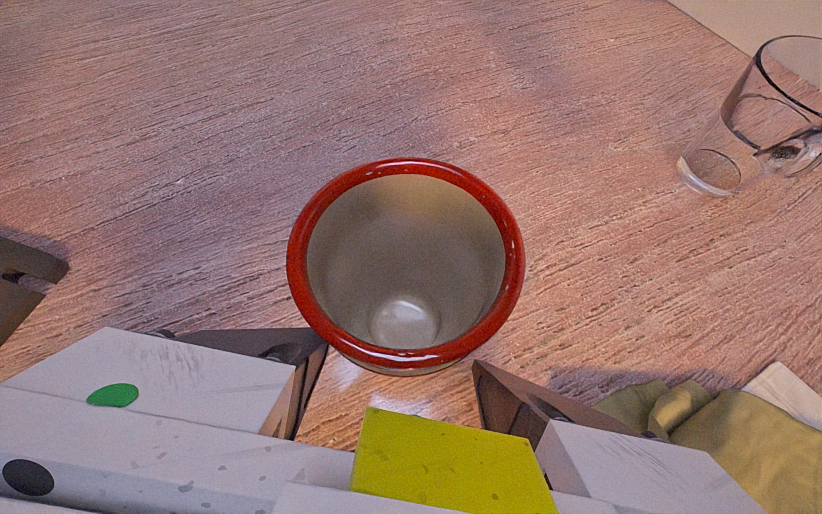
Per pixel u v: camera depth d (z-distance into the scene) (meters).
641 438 0.081
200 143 0.278
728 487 0.073
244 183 0.261
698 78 0.339
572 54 0.350
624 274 0.237
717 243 0.251
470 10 0.380
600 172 0.279
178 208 0.249
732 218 0.262
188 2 0.368
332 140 0.285
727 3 0.357
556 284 0.232
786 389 0.203
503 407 0.106
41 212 0.244
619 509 0.061
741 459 0.161
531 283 0.232
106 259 0.229
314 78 0.319
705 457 0.080
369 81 0.320
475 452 0.050
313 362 0.100
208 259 0.232
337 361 0.204
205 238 0.239
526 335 0.215
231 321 0.213
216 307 0.217
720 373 0.209
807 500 0.175
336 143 0.283
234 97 0.304
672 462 0.076
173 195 0.254
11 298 0.204
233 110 0.297
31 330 0.206
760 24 0.341
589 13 0.385
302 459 0.053
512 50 0.349
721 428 0.172
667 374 0.207
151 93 0.303
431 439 0.050
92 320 0.210
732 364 0.211
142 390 0.059
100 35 0.337
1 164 0.262
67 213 0.244
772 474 0.176
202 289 0.222
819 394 0.205
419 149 0.283
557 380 0.204
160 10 0.360
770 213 0.266
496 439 0.054
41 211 0.244
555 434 0.076
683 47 0.362
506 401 0.105
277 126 0.290
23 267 0.213
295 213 0.251
